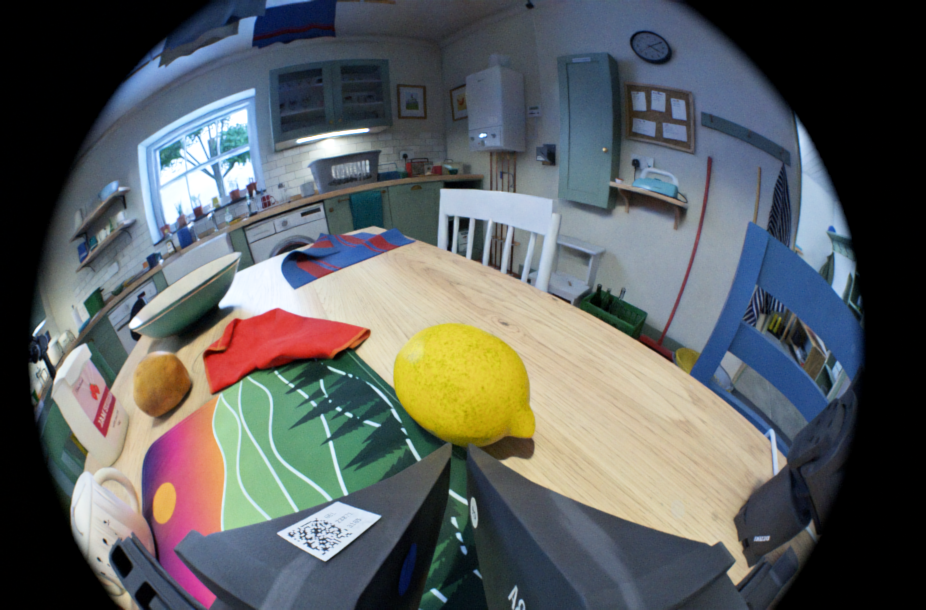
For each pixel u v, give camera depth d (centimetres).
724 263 78.6
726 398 22.3
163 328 24.2
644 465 13.2
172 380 17.4
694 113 47.5
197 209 122.9
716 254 81.4
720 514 8.0
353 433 17.1
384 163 202.1
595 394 18.9
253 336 27.7
